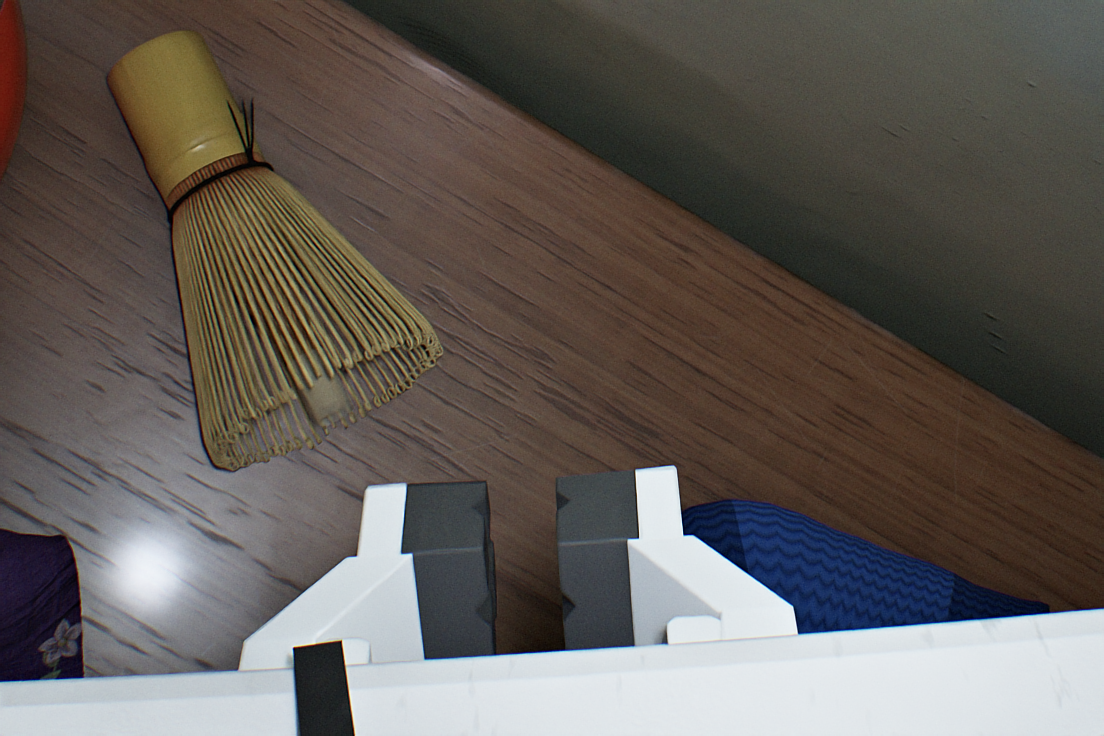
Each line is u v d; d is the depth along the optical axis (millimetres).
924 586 629
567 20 615
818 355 649
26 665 566
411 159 633
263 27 632
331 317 617
